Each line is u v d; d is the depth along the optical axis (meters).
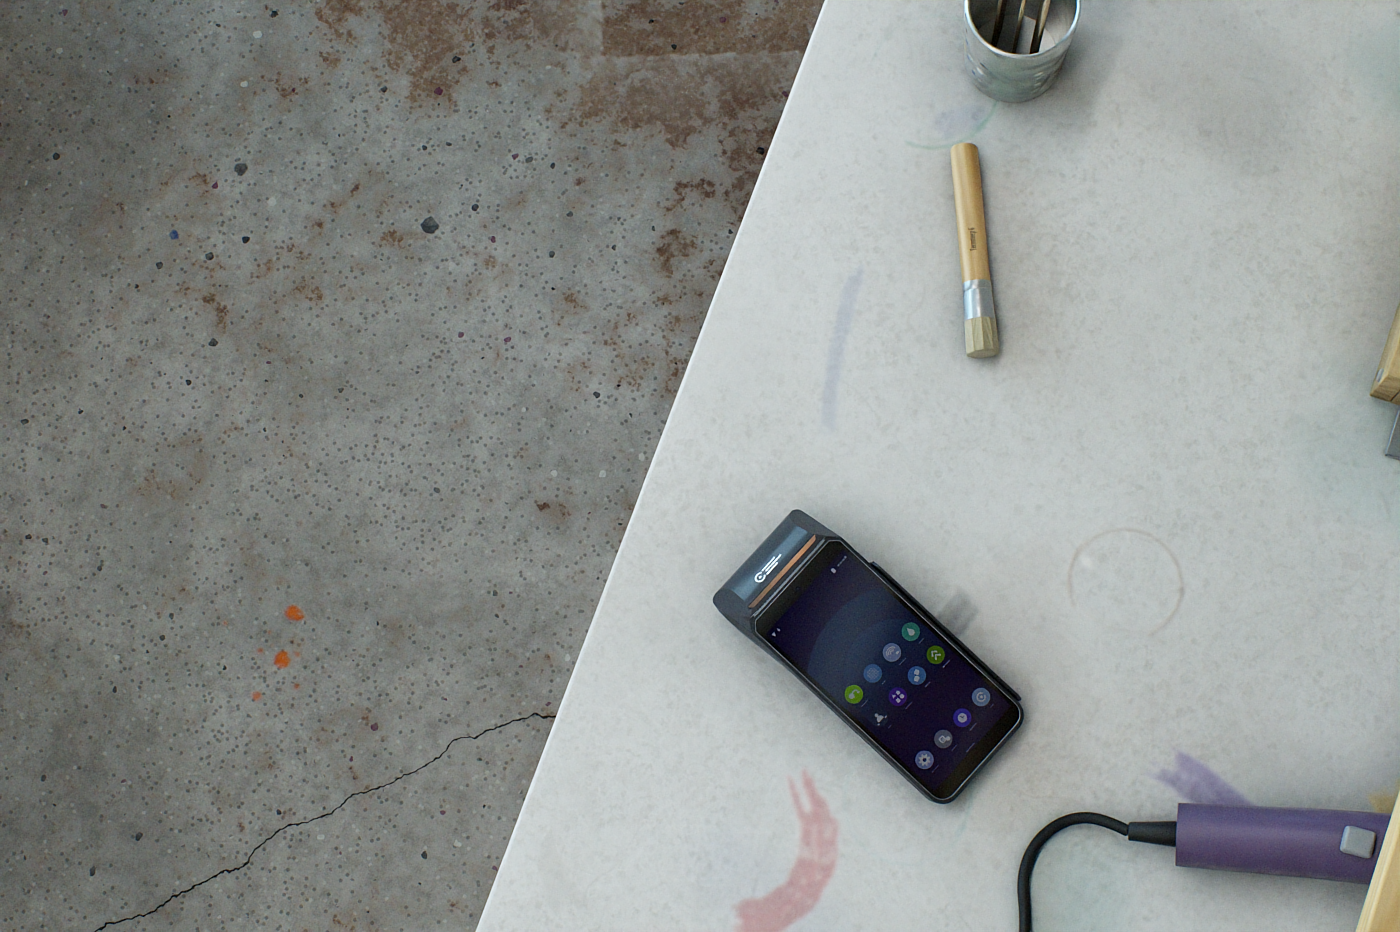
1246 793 1.459
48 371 2.472
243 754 2.390
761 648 1.471
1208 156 1.536
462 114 2.510
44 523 2.442
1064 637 1.480
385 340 2.466
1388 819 1.409
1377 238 1.522
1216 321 1.515
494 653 2.400
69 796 2.388
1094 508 1.495
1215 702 1.470
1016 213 1.533
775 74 2.506
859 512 1.500
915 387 1.514
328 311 2.474
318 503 2.436
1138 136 1.540
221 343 2.471
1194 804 1.437
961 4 1.561
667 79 2.509
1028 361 1.514
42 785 2.391
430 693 2.395
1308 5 1.553
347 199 2.496
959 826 1.461
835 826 1.463
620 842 1.466
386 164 2.502
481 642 2.403
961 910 1.451
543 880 1.463
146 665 2.410
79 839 2.379
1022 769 1.466
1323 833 1.408
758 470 1.507
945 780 1.446
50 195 2.508
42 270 2.493
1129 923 1.446
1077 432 1.505
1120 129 1.541
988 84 1.525
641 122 2.501
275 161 2.507
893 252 1.531
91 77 2.532
